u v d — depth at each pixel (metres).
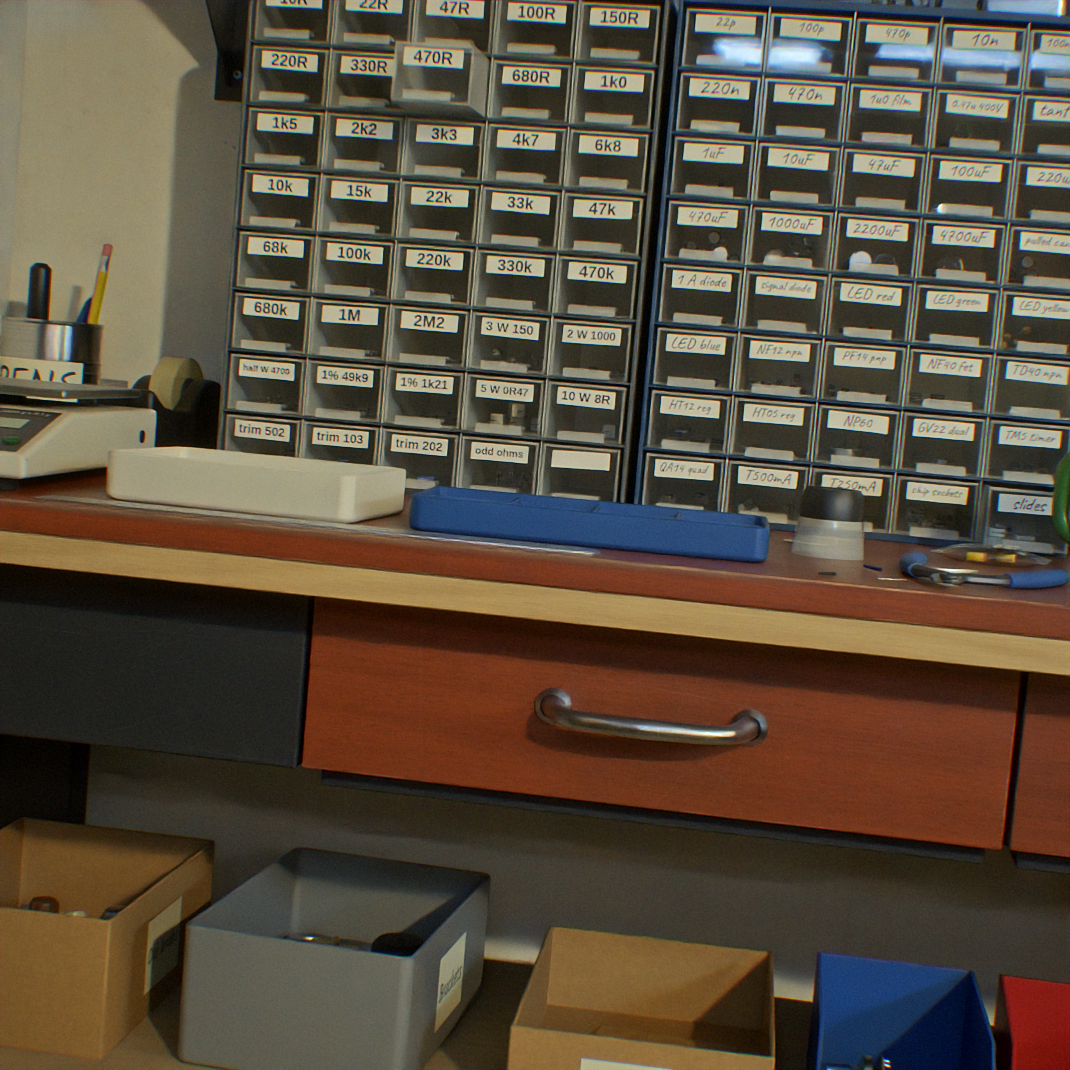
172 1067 1.206
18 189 1.559
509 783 1.089
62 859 1.431
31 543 1.051
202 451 1.199
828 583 0.987
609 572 1.003
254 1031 1.201
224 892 1.575
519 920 1.539
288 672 1.104
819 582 0.987
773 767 1.066
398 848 1.550
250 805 1.567
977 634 0.978
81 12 1.540
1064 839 1.044
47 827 1.430
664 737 1.029
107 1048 1.216
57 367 1.440
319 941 1.371
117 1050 1.226
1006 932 1.481
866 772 1.058
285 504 1.076
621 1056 1.154
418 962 1.193
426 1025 1.232
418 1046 1.216
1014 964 1.482
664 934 1.522
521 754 1.087
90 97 1.544
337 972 1.187
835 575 1.021
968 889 1.483
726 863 1.511
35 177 1.556
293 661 1.103
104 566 1.046
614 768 1.079
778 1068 1.297
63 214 1.554
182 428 1.406
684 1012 1.369
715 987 1.365
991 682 1.044
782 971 1.510
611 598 1.005
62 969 1.206
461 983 1.322
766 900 1.508
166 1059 1.218
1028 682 1.042
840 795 1.061
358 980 1.184
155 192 1.541
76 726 1.126
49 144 1.552
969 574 1.017
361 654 1.097
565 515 1.056
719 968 1.364
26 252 1.561
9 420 1.139
